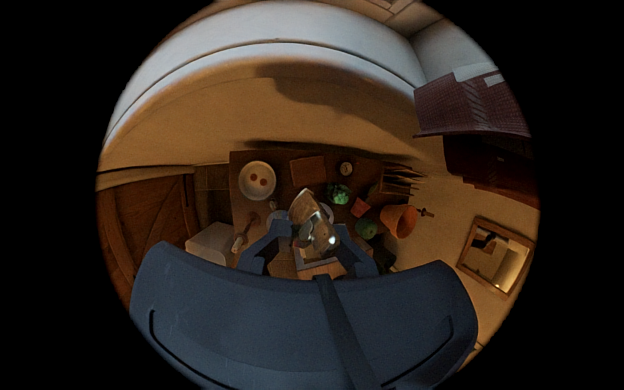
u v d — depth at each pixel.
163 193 0.495
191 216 0.866
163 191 0.494
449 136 0.053
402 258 1.194
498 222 0.222
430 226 0.891
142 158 0.153
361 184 0.469
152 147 0.135
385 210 0.491
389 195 0.516
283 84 0.105
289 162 0.379
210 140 0.278
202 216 1.015
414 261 1.016
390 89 0.070
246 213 0.391
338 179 0.443
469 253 0.434
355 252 0.069
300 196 0.114
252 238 0.414
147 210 0.315
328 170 0.427
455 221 0.630
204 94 0.079
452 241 0.632
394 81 0.065
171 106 0.061
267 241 0.066
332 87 0.112
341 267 0.654
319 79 0.072
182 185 0.730
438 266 0.050
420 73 0.068
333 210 0.464
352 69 0.058
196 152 0.392
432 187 0.881
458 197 0.611
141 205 0.257
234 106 0.135
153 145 0.129
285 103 0.153
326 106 0.163
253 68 0.050
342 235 0.081
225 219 1.095
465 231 0.521
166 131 0.112
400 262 1.213
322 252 0.061
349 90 0.114
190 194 0.877
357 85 0.075
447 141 0.056
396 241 1.330
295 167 0.383
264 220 0.412
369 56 0.055
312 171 0.398
